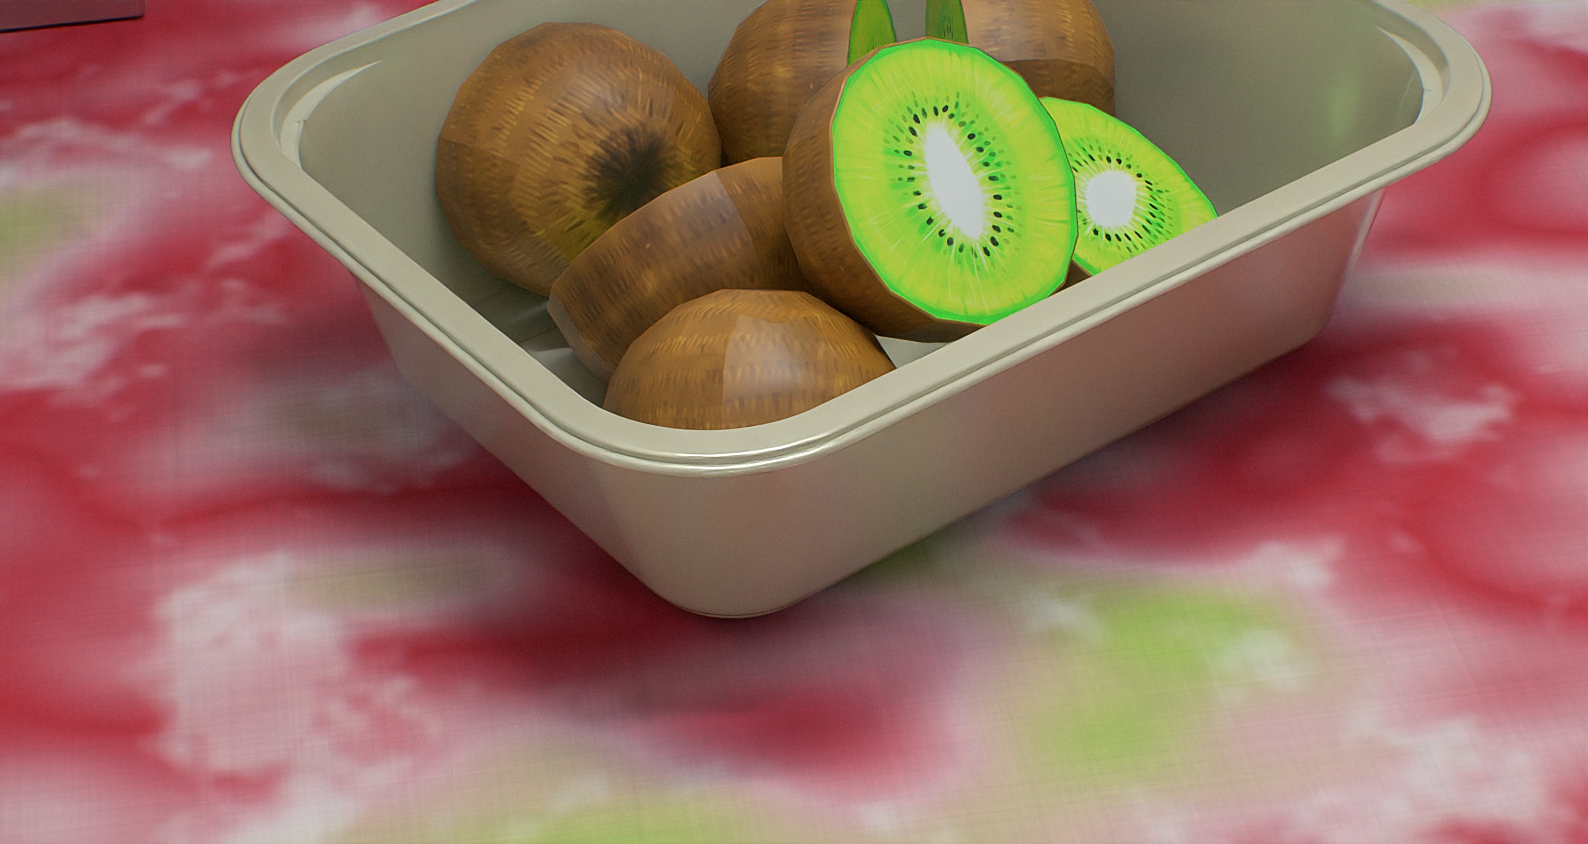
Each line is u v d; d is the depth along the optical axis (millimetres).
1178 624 622
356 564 639
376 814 586
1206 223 614
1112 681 610
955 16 698
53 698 611
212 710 608
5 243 726
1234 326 651
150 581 636
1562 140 747
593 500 612
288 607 630
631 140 666
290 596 632
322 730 603
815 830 581
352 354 692
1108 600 627
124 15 796
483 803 588
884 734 600
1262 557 636
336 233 618
